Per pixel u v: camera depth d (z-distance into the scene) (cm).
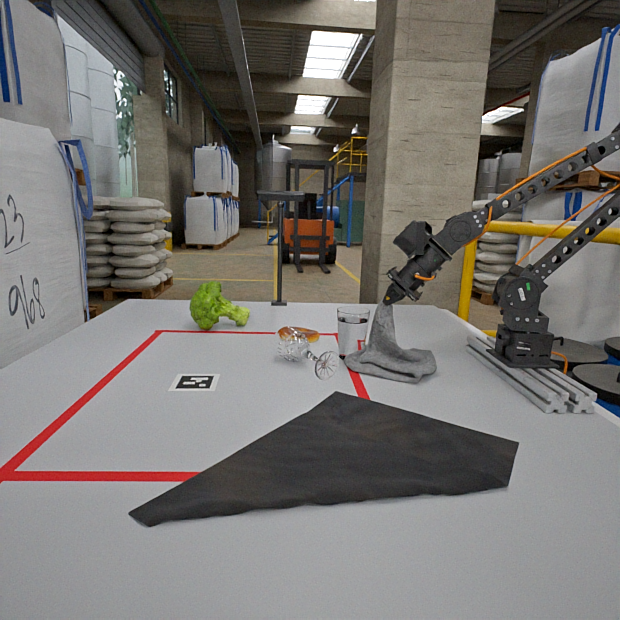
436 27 167.9
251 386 86.6
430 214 184.3
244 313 127.4
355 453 63.3
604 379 140.7
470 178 182.4
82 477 56.0
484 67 172.8
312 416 74.3
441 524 49.7
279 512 50.8
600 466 62.5
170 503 51.1
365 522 49.6
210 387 85.4
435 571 43.1
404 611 38.6
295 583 41.2
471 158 180.5
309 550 45.2
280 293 161.2
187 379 89.0
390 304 98.5
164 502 51.5
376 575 42.4
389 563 43.9
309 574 42.2
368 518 50.3
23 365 93.7
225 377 90.8
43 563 42.5
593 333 196.8
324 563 43.6
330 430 69.7
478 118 177.1
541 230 134.7
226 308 126.1
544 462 63.0
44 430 67.3
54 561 42.8
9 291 110.6
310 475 57.5
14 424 68.8
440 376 95.3
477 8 167.6
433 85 172.6
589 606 39.8
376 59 197.6
